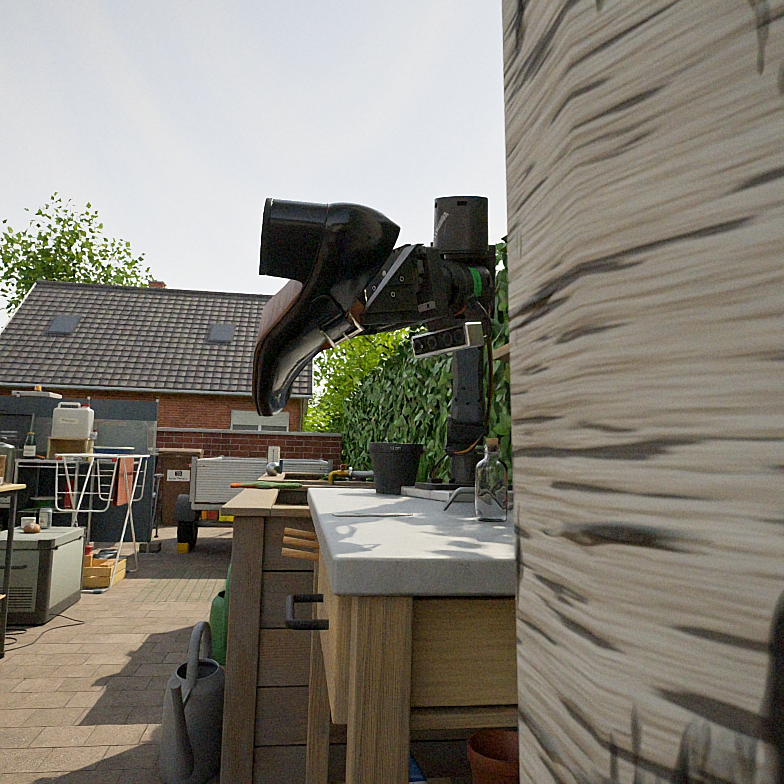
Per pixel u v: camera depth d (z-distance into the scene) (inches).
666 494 6.34
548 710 8.06
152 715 91.36
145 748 81.31
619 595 6.66
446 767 60.46
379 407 216.09
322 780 53.38
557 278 8.11
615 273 7.06
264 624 59.28
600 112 7.43
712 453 6.00
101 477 228.91
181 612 149.11
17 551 135.09
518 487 9.32
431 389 136.34
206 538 273.38
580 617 7.23
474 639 22.59
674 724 6.06
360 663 20.03
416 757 60.15
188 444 357.72
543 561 8.33
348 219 22.00
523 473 9.14
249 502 64.41
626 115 7.13
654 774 6.18
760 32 5.98
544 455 8.39
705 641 5.89
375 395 240.45
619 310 6.98
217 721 75.35
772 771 5.34
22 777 73.37
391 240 22.59
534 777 8.45
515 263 9.69
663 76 6.79
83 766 76.27
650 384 6.59
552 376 8.19
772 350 5.64
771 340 5.66
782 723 5.31
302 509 59.53
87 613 145.79
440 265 26.66
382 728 19.95
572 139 7.77
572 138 7.77
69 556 148.29
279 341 24.09
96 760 77.81
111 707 93.75
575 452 7.47
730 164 6.10
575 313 7.56
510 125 10.09
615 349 6.97
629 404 6.77
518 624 9.19
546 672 8.15
